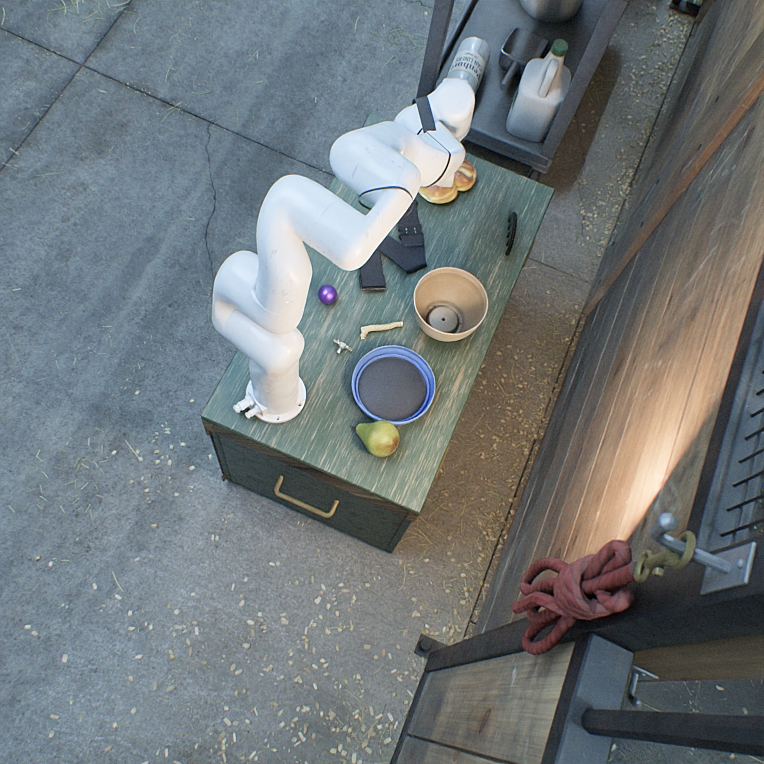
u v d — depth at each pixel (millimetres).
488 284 1797
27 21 2624
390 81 2696
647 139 2711
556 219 2554
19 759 1844
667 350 1376
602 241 2535
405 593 2058
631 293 1908
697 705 2034
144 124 2527
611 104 2753
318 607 2025
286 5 2771
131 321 2270
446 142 1372
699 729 578
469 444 2233
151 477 2107
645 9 2929
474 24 2572
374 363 1691
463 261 1814
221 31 2698
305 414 1635
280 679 1953
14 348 2205
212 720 1906
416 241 1808
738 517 886
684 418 1133
